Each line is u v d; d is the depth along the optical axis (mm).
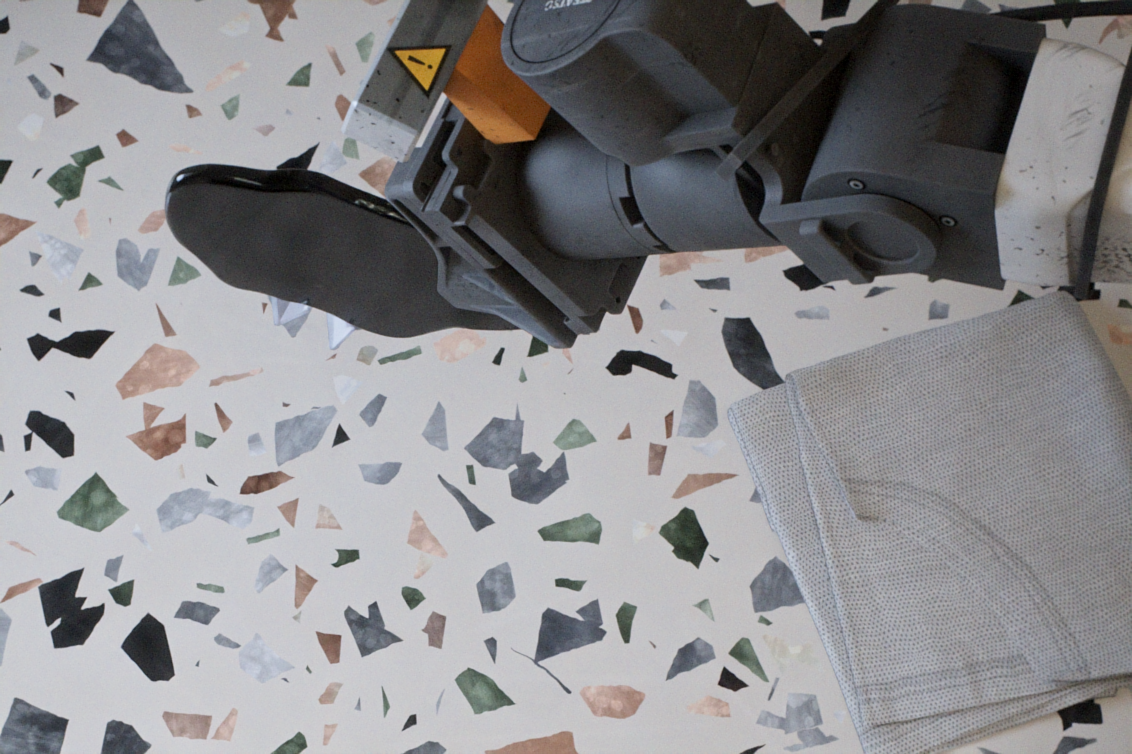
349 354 1175
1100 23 1221
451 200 906
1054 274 804
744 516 1144
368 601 1137
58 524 1153
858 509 1131
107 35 1235
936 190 782
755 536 1141
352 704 1122
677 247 889
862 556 1129
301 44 1229
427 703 1121
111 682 1129
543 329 985
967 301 1175
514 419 1163
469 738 1116
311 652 1130
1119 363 1163
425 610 1135
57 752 1119
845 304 1176
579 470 1154
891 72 799
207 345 1179
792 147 827
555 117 913
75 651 1134
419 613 1134
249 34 1232
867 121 795
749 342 1171
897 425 1147
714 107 814
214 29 1234
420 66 860
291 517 1151
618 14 797
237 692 1126
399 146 866
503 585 1137
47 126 1219
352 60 1225
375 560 1143
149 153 1213
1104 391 1143
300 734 1119
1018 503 1133
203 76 1225
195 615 1138
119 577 1144
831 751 1108
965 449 1142
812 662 1122
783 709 1115
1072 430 1142
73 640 1136
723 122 810
